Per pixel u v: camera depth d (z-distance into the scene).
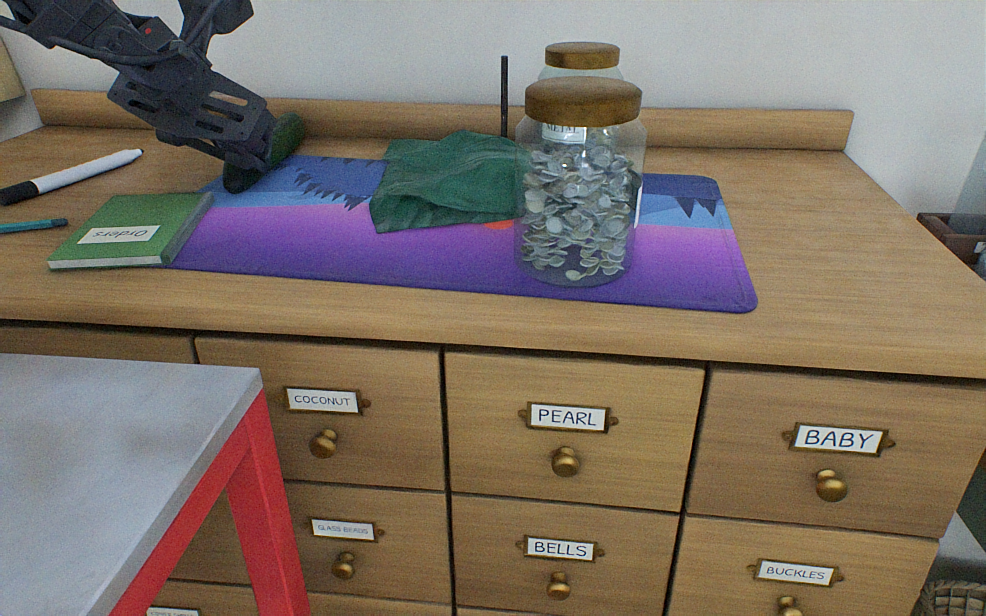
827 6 0.733
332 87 0.838
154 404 0.399
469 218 0.612
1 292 0.508
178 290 0.509
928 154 0.798
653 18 0.758
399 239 0.582
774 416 0.483
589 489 0.539
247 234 0.591
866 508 0.515
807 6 0.735
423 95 0.829
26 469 0.355
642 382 0.481
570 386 0.491
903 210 0.633
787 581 0.561
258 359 0.511
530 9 0.767
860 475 0.500
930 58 0.748
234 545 0.624
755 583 0.569
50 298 0.502
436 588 0.622
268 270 0.532
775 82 0.777
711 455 0.507
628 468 0.523
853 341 0.446
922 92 0.766
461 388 0.503
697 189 0.679
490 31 0.784
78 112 0.868
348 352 0.498
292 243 0.575
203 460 0.368
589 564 0.582
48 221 0.604
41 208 0.647
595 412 0.499
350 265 0.539
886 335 0.452
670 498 0.533
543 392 0.496
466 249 0.564
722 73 0.778
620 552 0.570
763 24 0.748
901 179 0.816
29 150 0.796
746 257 0.552
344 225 0.607
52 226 0.607
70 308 0.503
